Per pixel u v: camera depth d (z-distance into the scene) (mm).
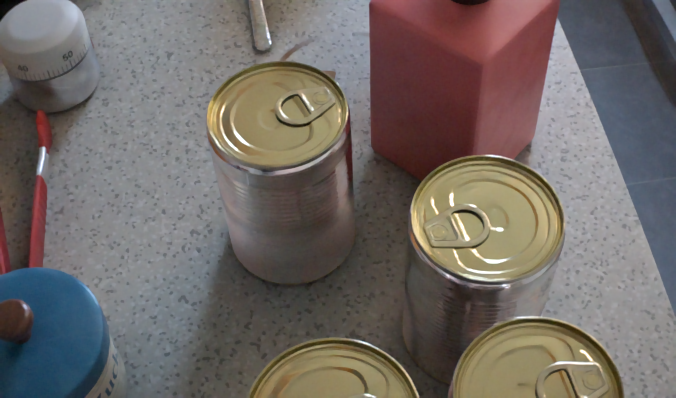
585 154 587
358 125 607
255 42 652
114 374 473
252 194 469
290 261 515
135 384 502
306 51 649
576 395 375
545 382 380
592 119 604
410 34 485
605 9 1980
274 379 385
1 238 538
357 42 653
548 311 520
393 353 509
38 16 593
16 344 443
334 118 469
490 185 442
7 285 465
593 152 587
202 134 607
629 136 1764
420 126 535
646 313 517
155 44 660
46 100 610
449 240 422
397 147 568
